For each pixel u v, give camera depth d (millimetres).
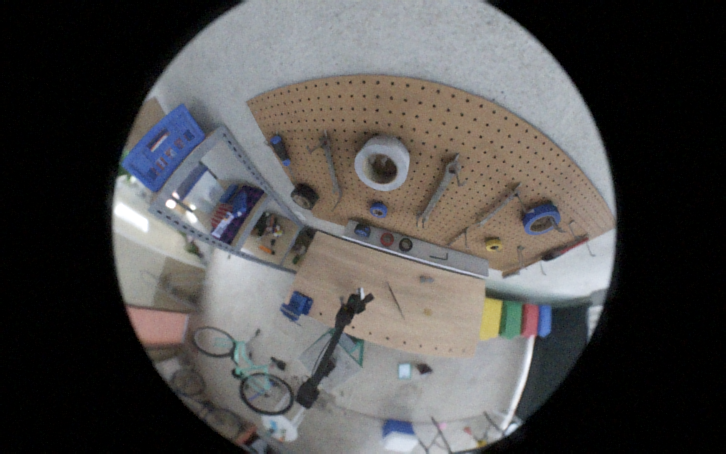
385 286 854
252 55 117
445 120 174
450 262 537
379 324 740
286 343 1292
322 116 239
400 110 189
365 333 715
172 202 2046
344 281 878
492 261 521
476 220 348
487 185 239
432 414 721
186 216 2477
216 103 222
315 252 981
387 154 226
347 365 718
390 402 904
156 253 724
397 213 476
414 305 784
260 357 1142
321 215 735
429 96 151
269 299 1567
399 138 239
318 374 360
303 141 314
